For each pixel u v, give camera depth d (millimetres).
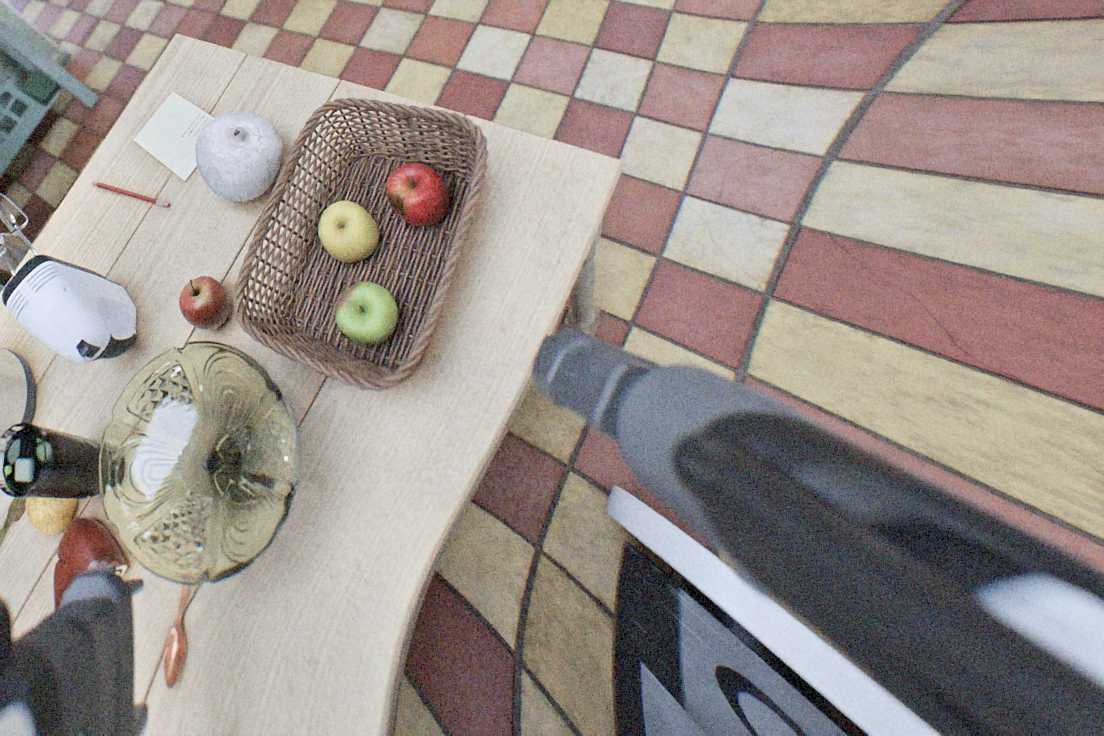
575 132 1404
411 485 558
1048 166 1082
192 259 823
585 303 905
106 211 951
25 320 682
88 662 384
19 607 685
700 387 341
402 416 597
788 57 1246
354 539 556
